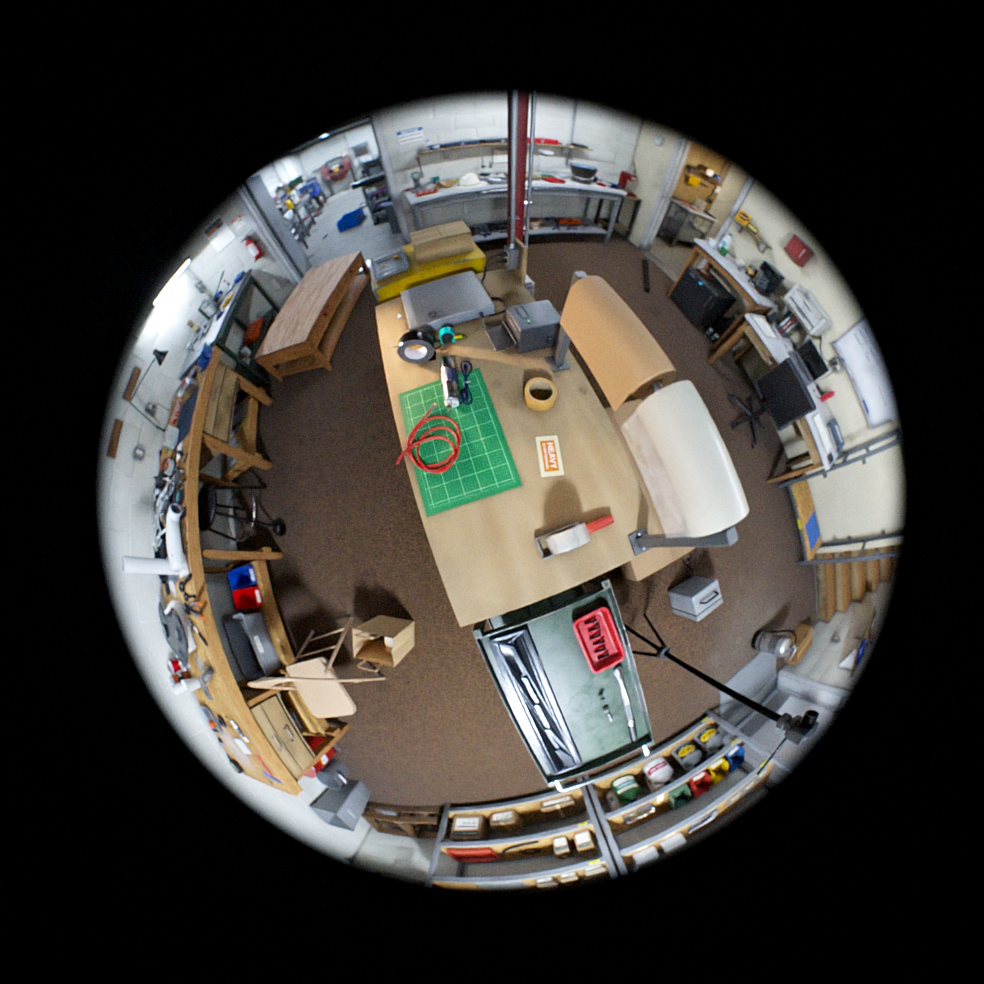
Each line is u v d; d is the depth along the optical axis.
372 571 1.584
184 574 0.673
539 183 1.357
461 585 0.732
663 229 2.291
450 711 1.387
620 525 0.759
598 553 0.745
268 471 1.737
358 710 1.363
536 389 0.850
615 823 0.668
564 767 0.595
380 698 1.396
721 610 1.476
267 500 1.686
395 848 0.643
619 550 0.745
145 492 0.672
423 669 1.453
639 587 1.544
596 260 2.205
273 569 1.575
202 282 0.943
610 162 1.275
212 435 1.091
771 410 1.292
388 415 1.799
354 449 1.752
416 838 0.830
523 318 0.758
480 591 0.728
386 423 1.786
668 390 0.388
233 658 1.067
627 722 0.633
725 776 0.606
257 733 0.572
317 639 1.476
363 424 1.790
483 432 0.818
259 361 1.535
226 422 1.213
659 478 1.482
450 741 1.327
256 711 0.680
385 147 0.788
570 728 0.651
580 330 0.538
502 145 1.082
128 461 0.501
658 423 0.415
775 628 1.388
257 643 1.096
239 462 1.509
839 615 1.041
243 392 1.937
